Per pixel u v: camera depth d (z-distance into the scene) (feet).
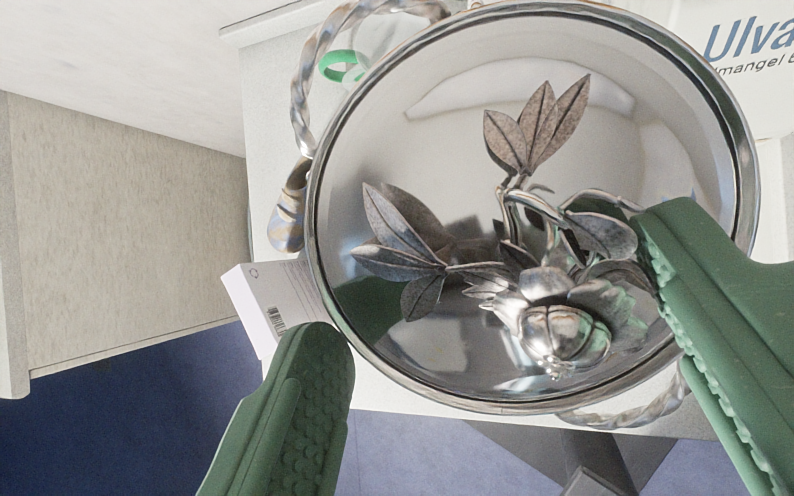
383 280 0.363
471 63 0.299
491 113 0.286
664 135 0.292
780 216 0.995
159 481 6.082
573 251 0.244
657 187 0.298
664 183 0.298
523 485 4.082
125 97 2.592
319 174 0.348
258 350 1.412
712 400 0.210
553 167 0.295
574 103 0.271
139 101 2.671
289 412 0.292
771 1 0.640
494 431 4.132
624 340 0.258
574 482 1.155
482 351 0.370
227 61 2.221
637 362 0.365
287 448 0.290
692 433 1.351
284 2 1.741
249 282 1.429
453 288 0.341
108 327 2.848
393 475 4.622
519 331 0.273
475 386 0.403
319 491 0.299
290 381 0.309
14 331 2.331
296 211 1.724
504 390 0.399
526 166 0.264
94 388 6.589
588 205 0.300
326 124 1.840
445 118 0.306
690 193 0.304
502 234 0.314
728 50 0.713
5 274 2.310
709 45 0.710
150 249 3.207
